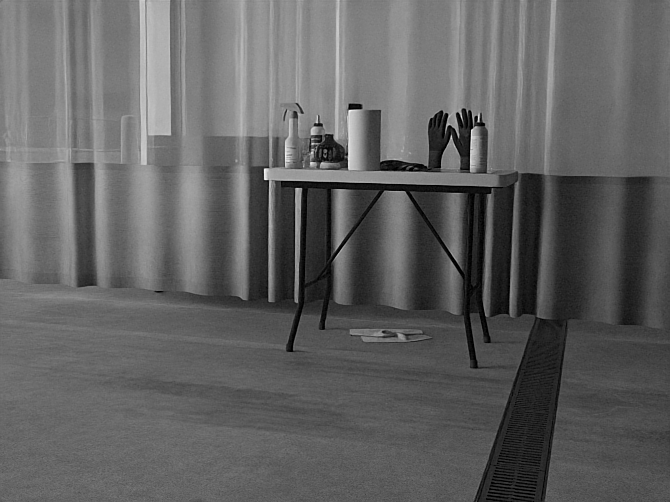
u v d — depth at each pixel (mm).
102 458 2229
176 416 2579
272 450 2308
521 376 3082
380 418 2589
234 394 2812
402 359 3297
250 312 4155
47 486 2042
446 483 2099
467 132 3399
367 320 4010
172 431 2446
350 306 4342
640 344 3595
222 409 2653
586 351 3462
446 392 2868
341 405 2712
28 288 4720
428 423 2549
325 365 3193
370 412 2645
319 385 2931
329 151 3334
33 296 4485
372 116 3159
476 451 2321
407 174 3113
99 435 2402
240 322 3924
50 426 2469
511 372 3130
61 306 4231
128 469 2158
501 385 2960
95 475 2115
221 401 2734
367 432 2463
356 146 3175
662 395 2861
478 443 2383
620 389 2927
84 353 3315
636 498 2020
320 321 3793
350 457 2265
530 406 2736
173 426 2488
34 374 3009
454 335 3721
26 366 3112
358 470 2176
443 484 2093
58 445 2317
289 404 2714
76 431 2431
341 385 2934
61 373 3028
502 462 2245
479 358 3328
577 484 2101
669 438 2439
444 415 2626
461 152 3424
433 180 3088
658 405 2750
